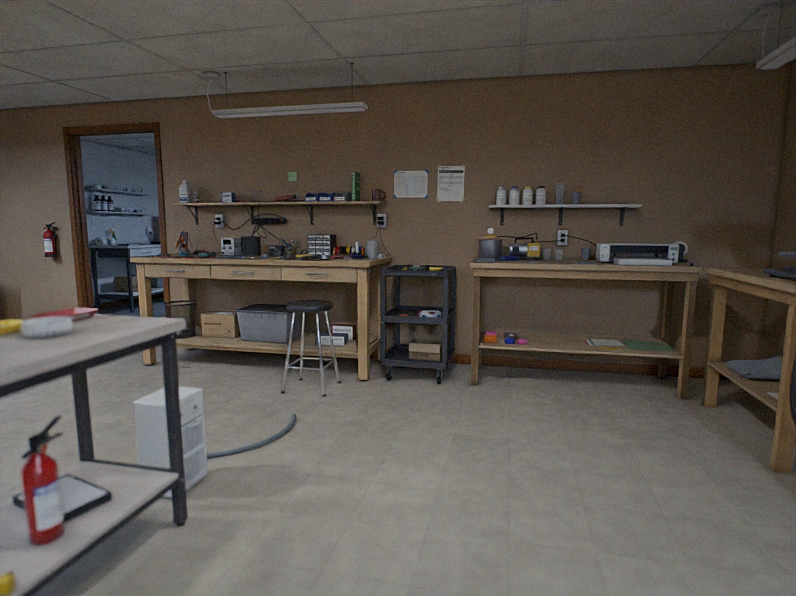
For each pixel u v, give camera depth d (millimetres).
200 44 3152
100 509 1613
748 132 3518
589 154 3764
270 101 4244
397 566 1673
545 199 3781
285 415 3025
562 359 4016
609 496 2115
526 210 3918
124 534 1838
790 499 2086
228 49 3242
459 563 1689
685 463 2414
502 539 1821
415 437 2714
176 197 4561
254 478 2260
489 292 4068
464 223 4035
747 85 3480
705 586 1576
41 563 1349
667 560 1703
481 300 3991
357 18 2753
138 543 1786
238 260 3753
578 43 3117
